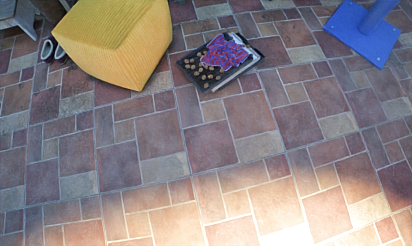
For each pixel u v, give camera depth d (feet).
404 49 3.993
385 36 4.053
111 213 2.969
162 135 3.377
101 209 2.993
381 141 3.296
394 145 3.262
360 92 3.617
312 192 3.048
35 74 3.851
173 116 3.482
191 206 3.015
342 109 3.501
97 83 3.723
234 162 3.225
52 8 3.718
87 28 2.588
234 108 3.518
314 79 3.707
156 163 3.229
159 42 3.229
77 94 3.653
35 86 3.749
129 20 2.650
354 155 3.225
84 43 2.608
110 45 2.537
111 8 2.638
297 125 3.410
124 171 3.187
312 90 3.626
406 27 4.220
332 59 3.866
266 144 3.312
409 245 2.718
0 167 3.188
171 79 3.719
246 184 3.113
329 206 2.967
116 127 3.429
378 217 2.873
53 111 3.549
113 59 2.670
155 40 3.090
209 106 3.534
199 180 3.141
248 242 2.833
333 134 3.350
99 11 2.622
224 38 3.748
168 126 3.426
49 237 2.815
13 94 3.700
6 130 3.431
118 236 2.856
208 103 3.552
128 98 3.608
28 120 3.504
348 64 3.828
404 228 2.801
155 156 3.265
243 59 3.529
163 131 3.399
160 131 3.399
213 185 3.115
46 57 3.735
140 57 2.944
